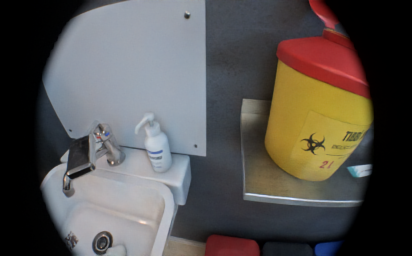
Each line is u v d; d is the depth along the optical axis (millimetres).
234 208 611
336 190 190
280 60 165
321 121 145
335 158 165
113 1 239
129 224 424
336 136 145
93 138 216
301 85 146
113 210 448
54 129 509
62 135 521
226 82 304
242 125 299
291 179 208
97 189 419
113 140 391
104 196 426
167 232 296
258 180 209
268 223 654
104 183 399
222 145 410
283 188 198
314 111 146
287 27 227
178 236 982
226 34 252
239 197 554
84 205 458
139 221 431
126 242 387
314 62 125
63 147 573
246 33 245
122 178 389
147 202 397
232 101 327
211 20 242
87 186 424
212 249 655
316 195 187
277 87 188
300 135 171
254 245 662
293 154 191
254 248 652
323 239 714
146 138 352
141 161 431
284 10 213
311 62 126
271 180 208
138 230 413
